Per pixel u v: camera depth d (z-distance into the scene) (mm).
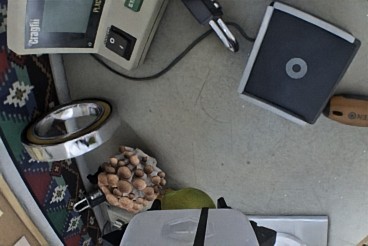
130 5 194
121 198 346
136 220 181
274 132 287
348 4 158
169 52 263
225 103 285
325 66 159
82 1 181
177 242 143
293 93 185
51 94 337
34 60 277
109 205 566
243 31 210
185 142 354
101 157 461
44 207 413
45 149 250
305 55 160
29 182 357
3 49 222
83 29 211
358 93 212
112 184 338
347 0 156
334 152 270
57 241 484
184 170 397
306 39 151
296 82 177
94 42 234
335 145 264
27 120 310
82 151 271
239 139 314
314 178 309
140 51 246
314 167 297
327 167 289
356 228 336
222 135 320
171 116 330
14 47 185
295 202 352
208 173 380
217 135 324
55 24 187
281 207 370
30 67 276
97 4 194
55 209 448
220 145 333
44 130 314
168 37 250
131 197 341
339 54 148
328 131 256
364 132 236
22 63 260
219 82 269
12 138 294
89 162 491
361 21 163
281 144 295
